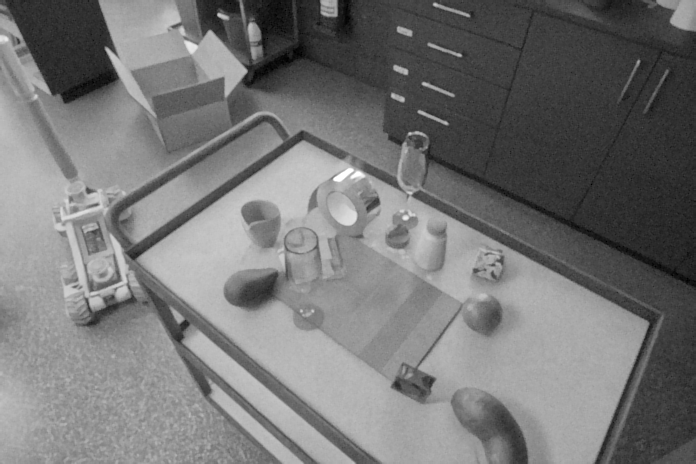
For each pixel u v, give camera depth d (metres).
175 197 2.309
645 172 1.768
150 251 0.948
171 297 0.853
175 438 1.538
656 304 1.925
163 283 0.895
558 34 1.674
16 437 1.525
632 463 1.502
